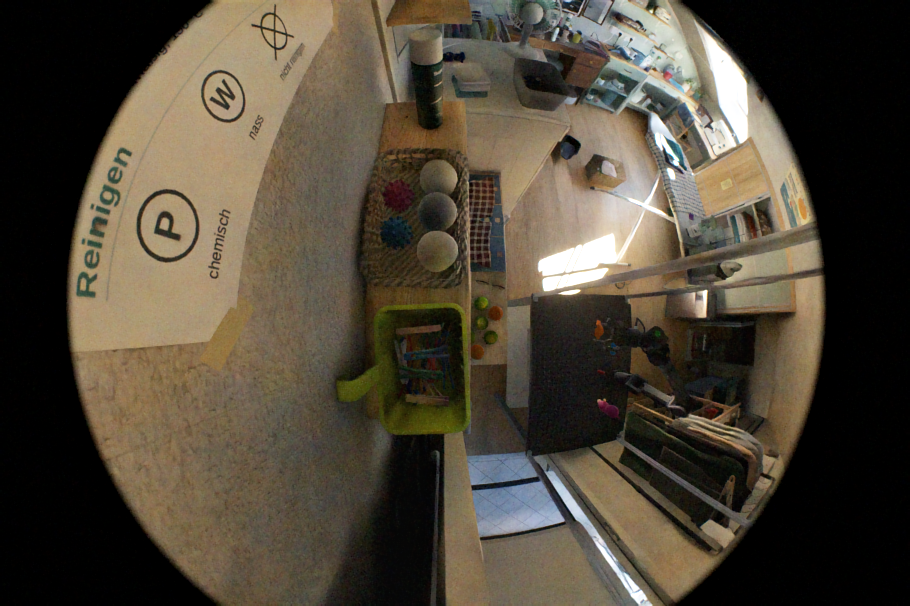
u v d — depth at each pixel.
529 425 0.924
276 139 0.136
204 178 0.079
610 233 1.837
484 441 1.679
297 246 0.189
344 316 0.300
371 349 0.375
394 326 0.367
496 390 1.715
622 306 0.979
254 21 0.054
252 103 0.094
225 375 0.105
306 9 0.091
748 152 0.699
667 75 1.129
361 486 0.305
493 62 0.630
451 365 0.372
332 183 0.246
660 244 1.845
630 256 1.824
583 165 1.892
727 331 1.578
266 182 0.137
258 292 0.141
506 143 0.764
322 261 0.238
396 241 0.340
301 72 0.129
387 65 0.367
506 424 1.693
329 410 0.242
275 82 0.106
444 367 0.325
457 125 0.413
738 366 1.287
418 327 0.325
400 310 0.305
